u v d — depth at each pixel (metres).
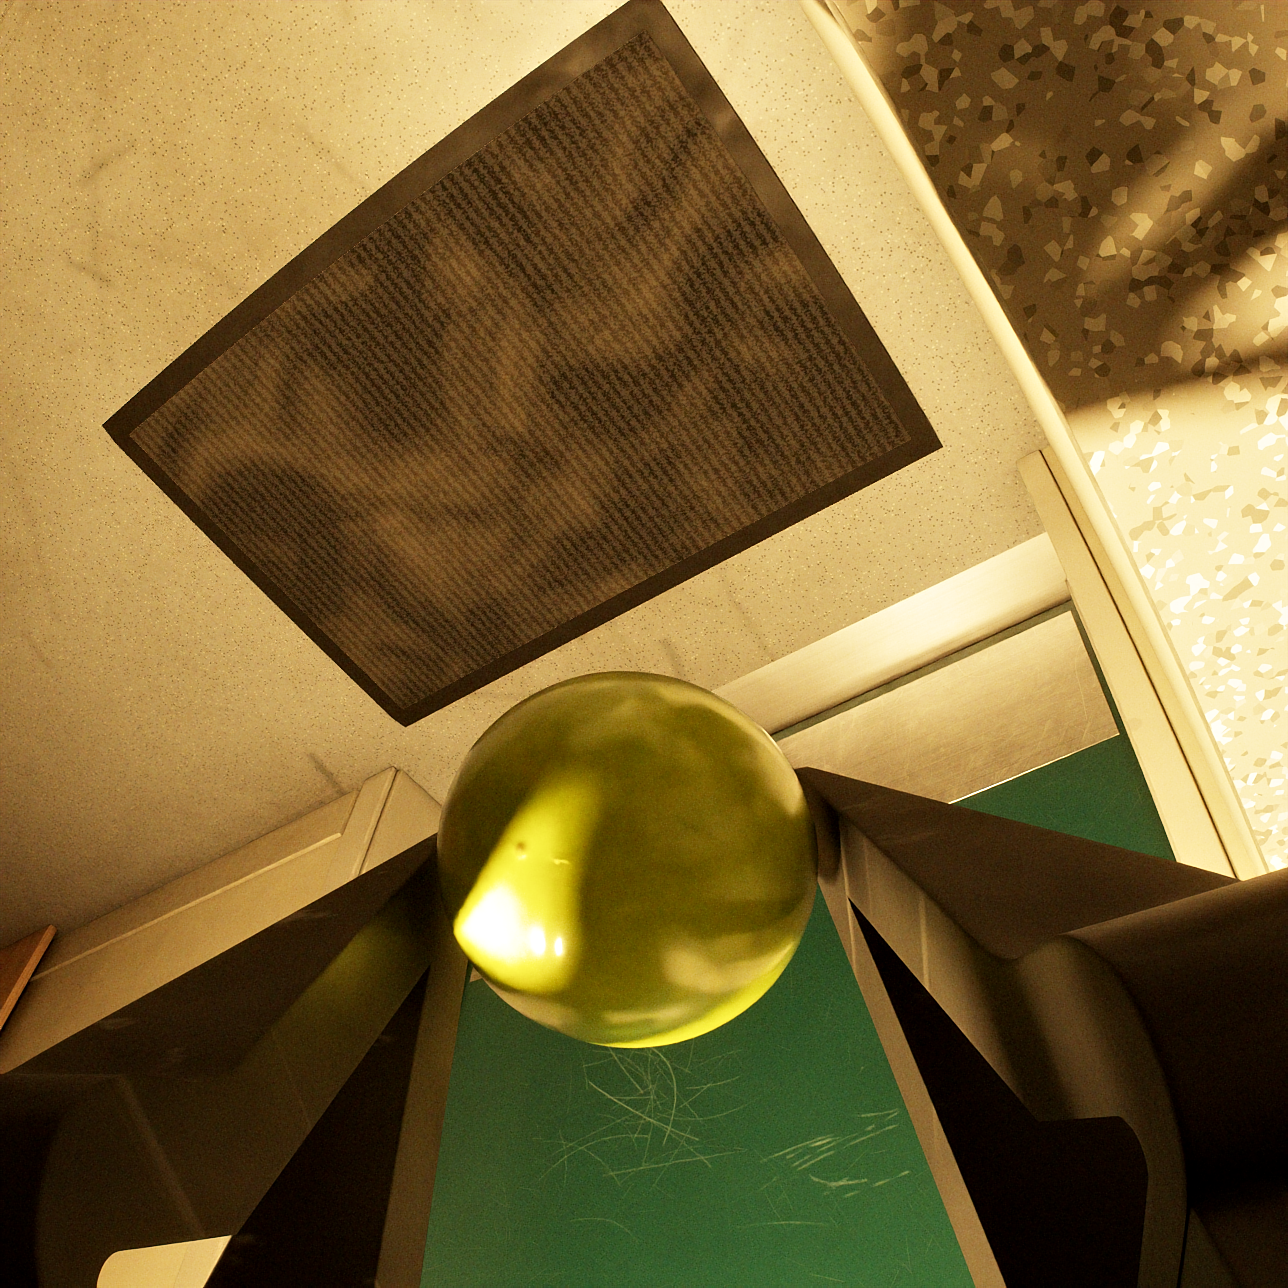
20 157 1.012
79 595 1.365
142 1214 0.053
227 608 1.357
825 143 0.959
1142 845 0.929
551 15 0.908
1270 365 0.149
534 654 1.357
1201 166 0.133
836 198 0.989
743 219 1.004
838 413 1.120
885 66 0.130
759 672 1.346
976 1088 0.084
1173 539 0.168
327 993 0.081
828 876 0.110
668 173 0.983
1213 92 0.127
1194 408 0.154
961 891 0.075
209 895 1.590
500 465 1.192
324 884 1.362
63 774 1.589
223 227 1.051
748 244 1.019
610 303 1.068
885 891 0.087
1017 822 0.086
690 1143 0.989
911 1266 0.771
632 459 1.174
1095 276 0.144
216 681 1.437
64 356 1.152
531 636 1.335
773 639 1.314
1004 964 0.062
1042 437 1.120
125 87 0.965
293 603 1.336
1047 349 0.151
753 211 0.999
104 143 1.001
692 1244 0.901
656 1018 0.092
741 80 0.931
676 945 0.088
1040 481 1.082
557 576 1.277
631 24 0.905
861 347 1.074
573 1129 1.090
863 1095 0.917
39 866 1.745
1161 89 0.128
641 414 1.140
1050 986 0.055
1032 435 1.119
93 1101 0.052
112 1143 0.052
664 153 0.972
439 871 0.099
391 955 0.095
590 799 0.089
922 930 0.078
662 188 0.993
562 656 1.358
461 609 1.318
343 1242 0.082
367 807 1.452
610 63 0.925
